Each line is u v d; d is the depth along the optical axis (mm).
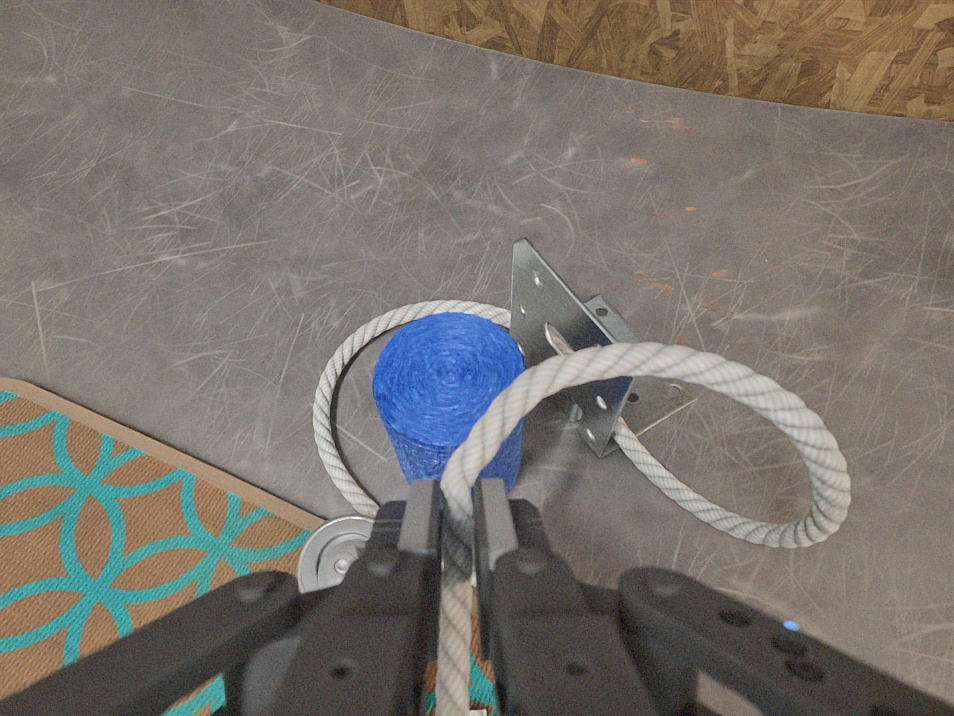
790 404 142
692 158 307
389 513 127
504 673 97
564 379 130
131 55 360
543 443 255
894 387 253
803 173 297
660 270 284
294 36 360
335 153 327
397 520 124
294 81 348
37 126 343
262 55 356
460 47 349
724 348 266
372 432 262
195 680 77
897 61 293
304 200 316
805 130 307
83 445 264
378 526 121
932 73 293
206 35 364
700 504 222
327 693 62
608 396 206
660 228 293
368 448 259
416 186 315
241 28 364
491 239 299
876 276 273
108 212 319
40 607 238
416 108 335
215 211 317
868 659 217
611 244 292
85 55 361
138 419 273
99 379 282
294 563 237
